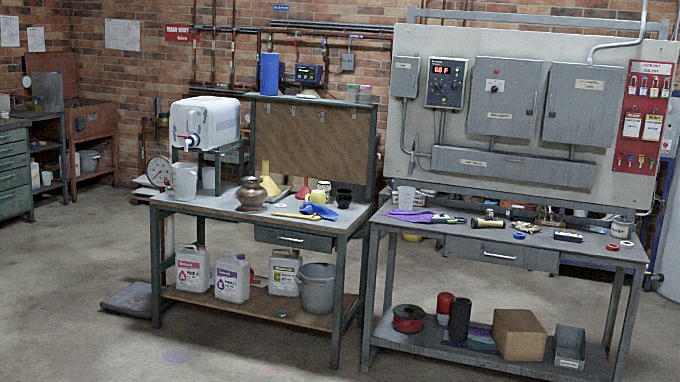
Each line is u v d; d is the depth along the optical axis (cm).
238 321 374.7
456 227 300.6
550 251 280.5
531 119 300.2
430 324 338.8
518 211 325.7
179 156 622.7
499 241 286.0
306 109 355.9
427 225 301.1
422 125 332.4
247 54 575.2
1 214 489.3
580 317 406.8
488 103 304.8
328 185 347.8
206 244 500.8
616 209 313.0
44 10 592.4
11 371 305.7
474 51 315.5
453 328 316.8
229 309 343.5
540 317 403.8
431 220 303.9
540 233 298.9
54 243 481.8
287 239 314.6
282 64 540.6
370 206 351.9
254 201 323.1
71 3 622.1
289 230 318.1
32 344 332.4
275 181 553.9
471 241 290.9
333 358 326.4
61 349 329.6
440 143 326.4
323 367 329.4
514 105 301.2
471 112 308.4
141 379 307.3
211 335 355.7
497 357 307.4
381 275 458.9
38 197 599.0
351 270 465.1
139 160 638.8
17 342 333.3
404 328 326.7
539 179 309.5
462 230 296.5
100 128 609.9
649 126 293.9
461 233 291.9
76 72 634.9
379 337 321.1
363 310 371.6
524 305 420.9
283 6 553.5
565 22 300.8
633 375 337.4
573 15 482.5
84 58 631.9
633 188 306.5
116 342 340.9
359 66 545.0
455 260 498.4
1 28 546.3
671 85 290.7
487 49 313.3
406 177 341.7
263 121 366.0
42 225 520.8
